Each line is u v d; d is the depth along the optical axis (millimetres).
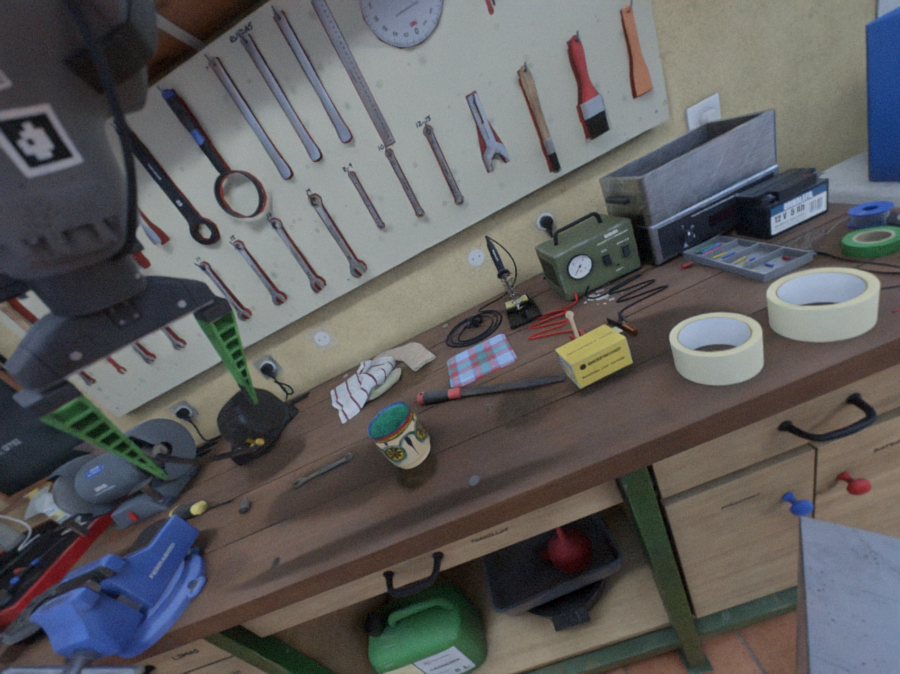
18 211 166
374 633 830
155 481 880
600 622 829
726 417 406
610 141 847
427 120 800
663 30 786
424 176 853
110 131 764
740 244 646
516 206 940
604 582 877
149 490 831
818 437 459
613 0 724
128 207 200
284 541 578
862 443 527
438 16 712
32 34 148
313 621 828
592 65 774
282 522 622
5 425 1127
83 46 163
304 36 716
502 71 768
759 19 788
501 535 562
